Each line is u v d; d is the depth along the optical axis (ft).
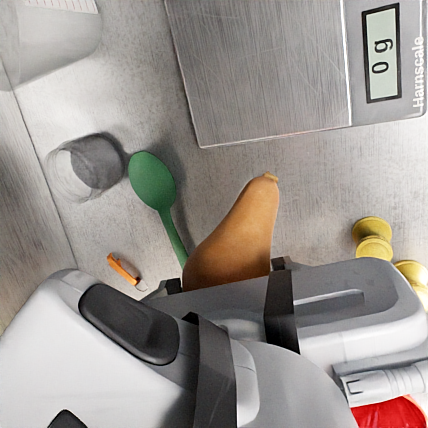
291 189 1.505
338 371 0.499
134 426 0.294
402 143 1.307
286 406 0.312
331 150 1.391
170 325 0.358
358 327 0.512
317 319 0.547
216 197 1.625
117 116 1.600
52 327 0.306
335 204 1.476
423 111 1.162
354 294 0.610
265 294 0.655
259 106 1.275
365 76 1.161
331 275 0.672
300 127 1.264
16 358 0.315
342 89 1.175
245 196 0.927
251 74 1.238
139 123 1.582
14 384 0.317
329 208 1.491
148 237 1.838
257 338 0.533
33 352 0.311
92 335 0.301
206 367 0.291
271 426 0.287
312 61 1.166
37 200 1.823
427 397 1.747
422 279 1.440
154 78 1.477
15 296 1.691
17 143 1.720
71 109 1.654
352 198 1.445
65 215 1.942
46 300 0.309
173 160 1.610
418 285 1.348
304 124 1.256
